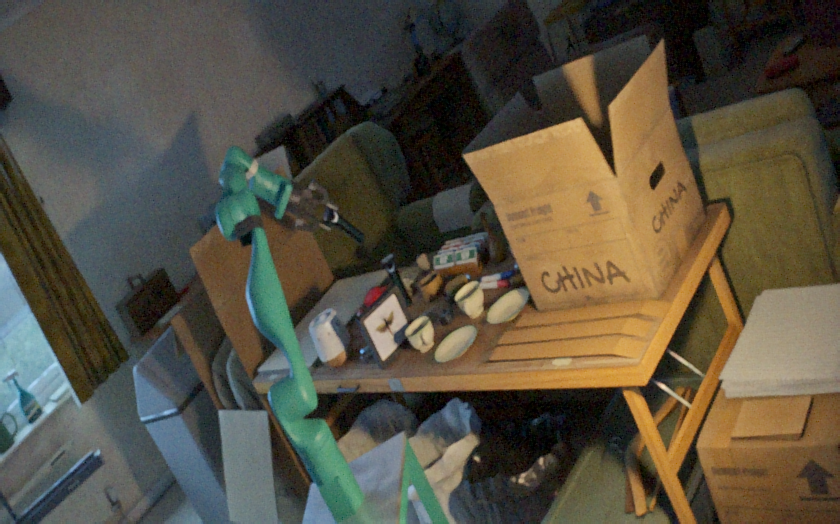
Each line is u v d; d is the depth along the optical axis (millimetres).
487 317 2325
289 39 5896
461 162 6566
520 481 2396
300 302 3342
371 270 4078
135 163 5046
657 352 1819
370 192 4164
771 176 2060
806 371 1751
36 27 4664
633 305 1929
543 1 6293
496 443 2703
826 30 3271
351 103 5877
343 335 2703
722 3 4939
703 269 1985
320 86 5846
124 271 4948
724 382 1900
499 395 3260
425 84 6060
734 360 1934
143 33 5136
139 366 3856
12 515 3976
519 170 1981
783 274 2170
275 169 3278
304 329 3147
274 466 3428
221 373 3510
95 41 4914
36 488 4424
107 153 4925
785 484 1724
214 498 4015
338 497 2023
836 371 1698
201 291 3533
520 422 2713
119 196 4960
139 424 4936
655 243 1906
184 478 4075
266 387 3043
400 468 2087
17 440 4398
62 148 4734
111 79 4972
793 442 1674
